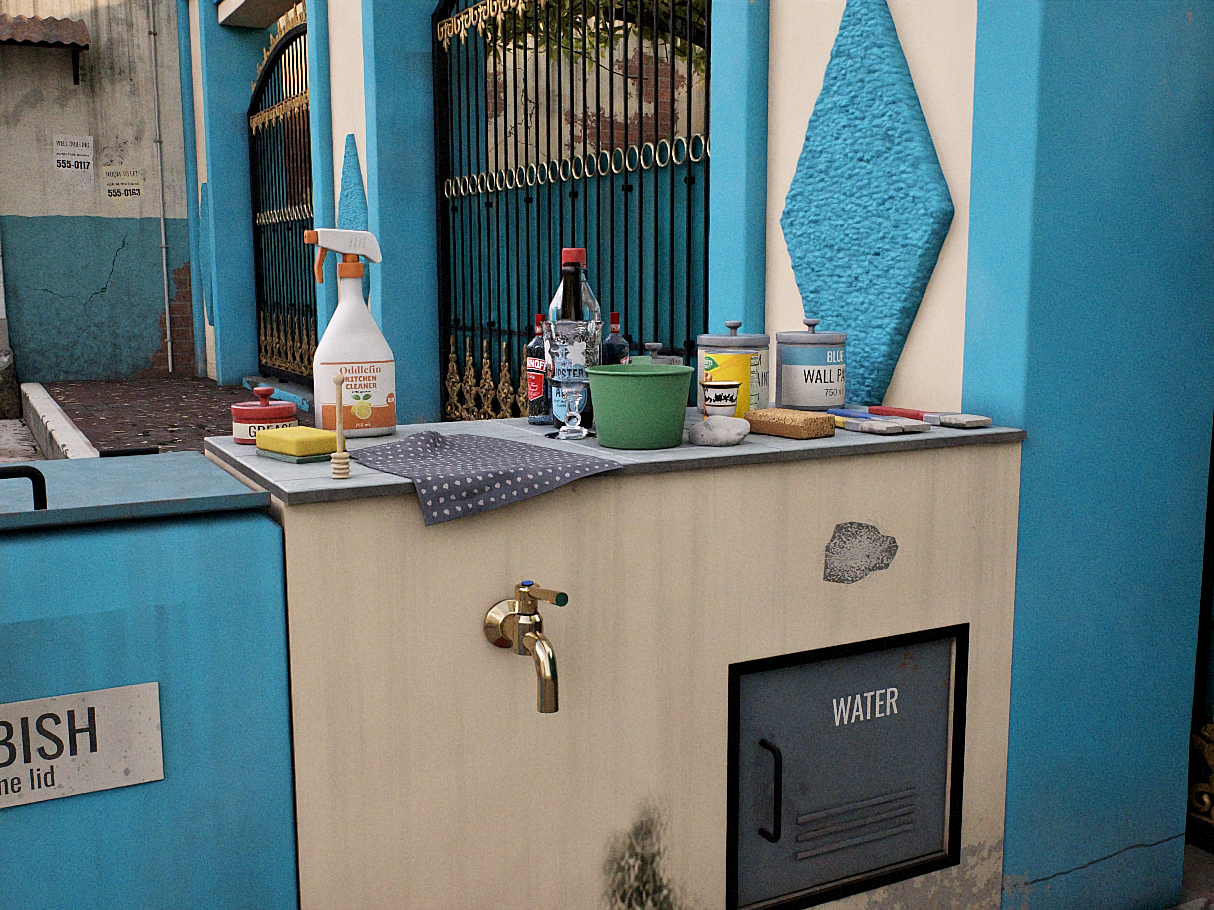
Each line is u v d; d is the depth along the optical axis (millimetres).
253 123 6631
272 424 1582
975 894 1806
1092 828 1907
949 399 1924
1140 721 1927
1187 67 1789
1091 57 1701
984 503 1715
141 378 7399
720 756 1563
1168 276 1827
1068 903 1904
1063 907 1900
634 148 3072
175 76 7299
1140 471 1853
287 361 6328
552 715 1445
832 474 1588
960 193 1873
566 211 3462
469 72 4290
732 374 1746
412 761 1371
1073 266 1737
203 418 5401
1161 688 1939
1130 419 1829
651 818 1527
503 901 1447
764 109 2286
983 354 1786
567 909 1488
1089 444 1796
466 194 4068
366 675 1334
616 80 8600
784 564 1571
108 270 7267
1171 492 1892
